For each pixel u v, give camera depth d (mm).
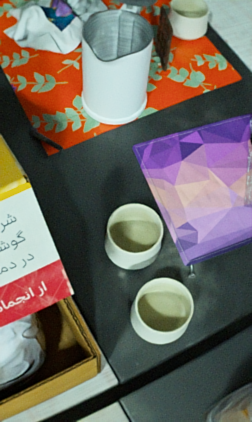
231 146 879
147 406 675
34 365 611
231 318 741
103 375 693
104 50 864
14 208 450
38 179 832
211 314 743
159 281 698
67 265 767
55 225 796
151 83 935
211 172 852
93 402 1256
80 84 927
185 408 676
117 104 838
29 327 614
